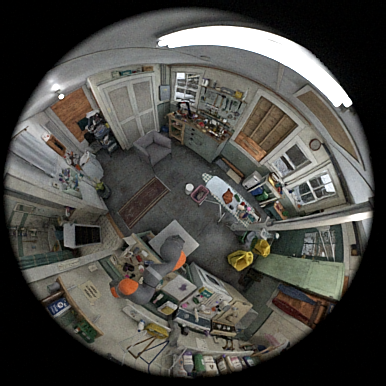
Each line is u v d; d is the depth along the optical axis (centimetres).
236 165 252.8
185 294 73.2
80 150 164.9
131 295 24.6
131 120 177.2
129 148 246.8
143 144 183.6
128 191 200.9
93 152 219.6
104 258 70.2
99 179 195.3
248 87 77.3
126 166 224.2
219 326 40.2
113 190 195.2
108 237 153.0
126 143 222.9
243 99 98.0
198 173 242.7
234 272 159.9
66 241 61.0
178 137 265.1
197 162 255.7
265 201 209.2
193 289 77.4
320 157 53.1
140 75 83.7
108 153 210.9
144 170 226.4
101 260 63.2
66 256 62.6
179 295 71.7
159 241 96.4
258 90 70.1
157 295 66.3
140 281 64.9
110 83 59.8
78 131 120.2
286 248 131.6
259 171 203.1
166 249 59.3
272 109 82.8
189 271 126.9
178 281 80.5
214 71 81.0
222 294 74.3
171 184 222.0
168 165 240.2
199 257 170.3
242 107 118.4
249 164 215.0
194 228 192.7
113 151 238.9
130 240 83.3
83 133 140.3
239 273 158.8
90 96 78.2
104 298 26.8
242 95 98.1
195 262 165.1
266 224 98.6
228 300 69.3
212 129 189.8
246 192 243.5
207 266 163.6
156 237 97.6
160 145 202.0
